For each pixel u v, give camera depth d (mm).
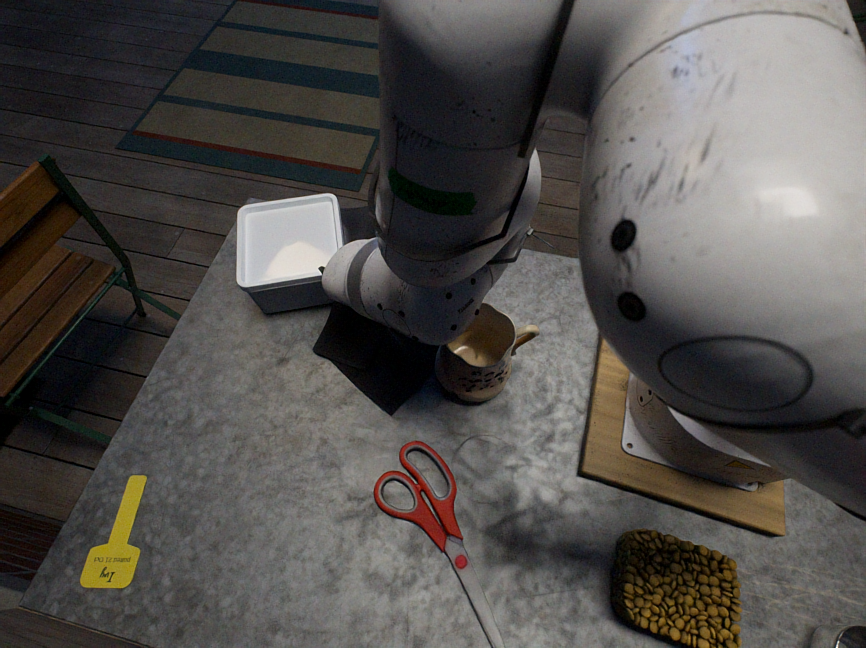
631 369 136
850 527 430
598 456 445
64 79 2136
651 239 105
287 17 2370
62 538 426
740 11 118
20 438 1340
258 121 1989
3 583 507
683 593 370
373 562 416
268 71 2156
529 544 423
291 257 498
